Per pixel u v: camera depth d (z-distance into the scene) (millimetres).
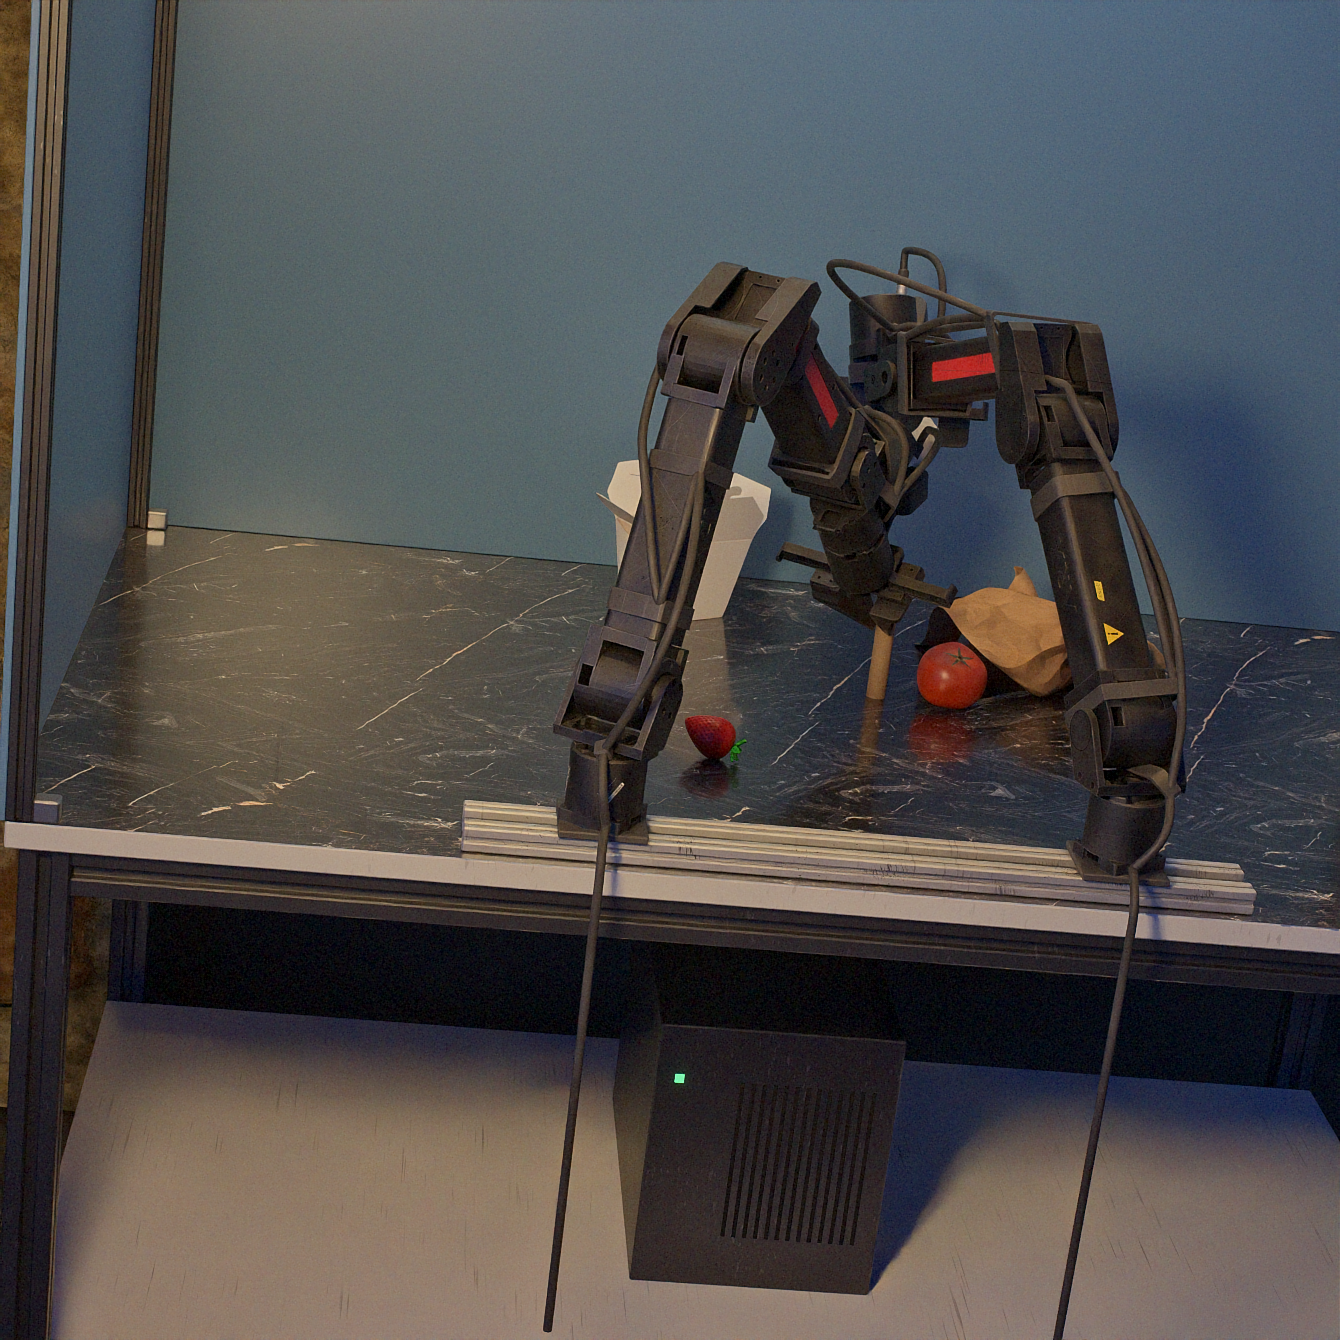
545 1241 2688
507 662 2656
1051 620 2770
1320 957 2292
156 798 2248
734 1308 2614
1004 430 2360
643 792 2232
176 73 2797
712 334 2205
